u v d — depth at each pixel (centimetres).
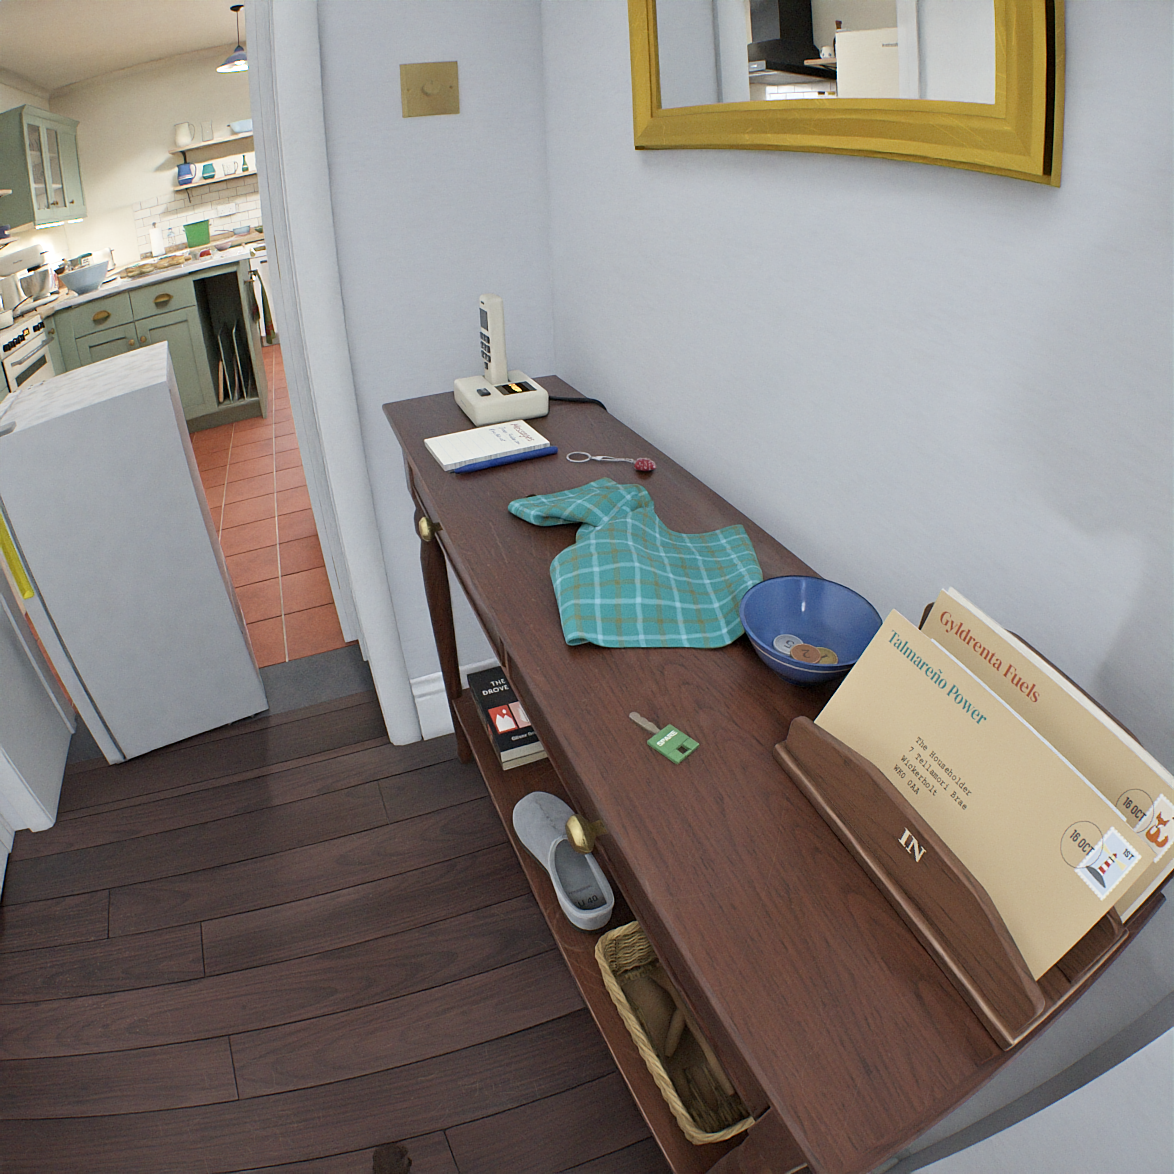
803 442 63.3
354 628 181.4
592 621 55.0
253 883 120.0
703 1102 69.9
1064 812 27.2
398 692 144.1
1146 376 29.1
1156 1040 23.4
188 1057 87.6
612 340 96.4
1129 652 34.3
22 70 266.3
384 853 127.7
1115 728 27.9
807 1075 26.2
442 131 91.6
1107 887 24.0
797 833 38.8
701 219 67.7
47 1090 75.4
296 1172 73.6
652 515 66.5
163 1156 71.2
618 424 93.9
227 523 245.4
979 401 42.4
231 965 104.3
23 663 133.0
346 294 100.5
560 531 69.7
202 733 154.4
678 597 57.7
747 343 67.2
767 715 47.4
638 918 47.1
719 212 64.4
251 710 157.4
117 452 113.5
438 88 85.8
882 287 47.9
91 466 111.6
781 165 53.4
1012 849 29.1
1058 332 34.3
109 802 134.1
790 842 38.3
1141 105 22.2
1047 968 25.1
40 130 278.6
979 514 45.1
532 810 106.8
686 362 79.4
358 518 120.3
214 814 133.9
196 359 311.8
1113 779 27.5
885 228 45.3
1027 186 32.3
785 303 59.7
